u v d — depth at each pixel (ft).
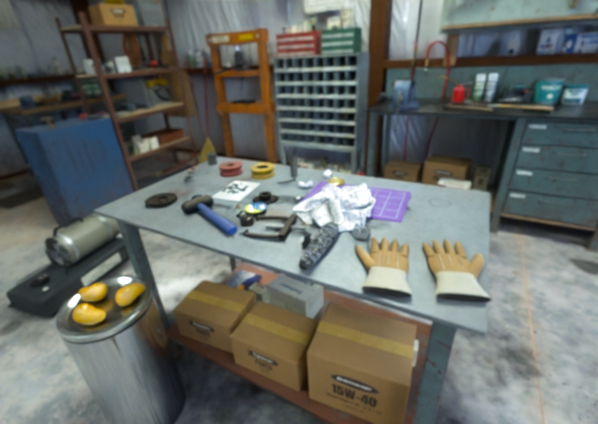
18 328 6.025
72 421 4.405
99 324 3.408
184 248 8.194
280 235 3.000
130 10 9.430
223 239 3.135
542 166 6.948
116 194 9.981
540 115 6.521
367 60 9.451
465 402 4.332
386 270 2.439
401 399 3.192
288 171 4.771
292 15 10.777
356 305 5.171
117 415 3.801
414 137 10.506
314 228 3.226
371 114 8.274
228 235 3.199
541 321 5.475
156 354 3.820
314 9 9.723
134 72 9.802
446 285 2.266
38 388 4.884
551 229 8.012
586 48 7.423
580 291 6.053
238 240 3.103
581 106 7.068
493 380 4.586
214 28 12.481
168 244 8.413
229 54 12.711
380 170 11.464
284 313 4.403
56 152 8.329
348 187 3.940
